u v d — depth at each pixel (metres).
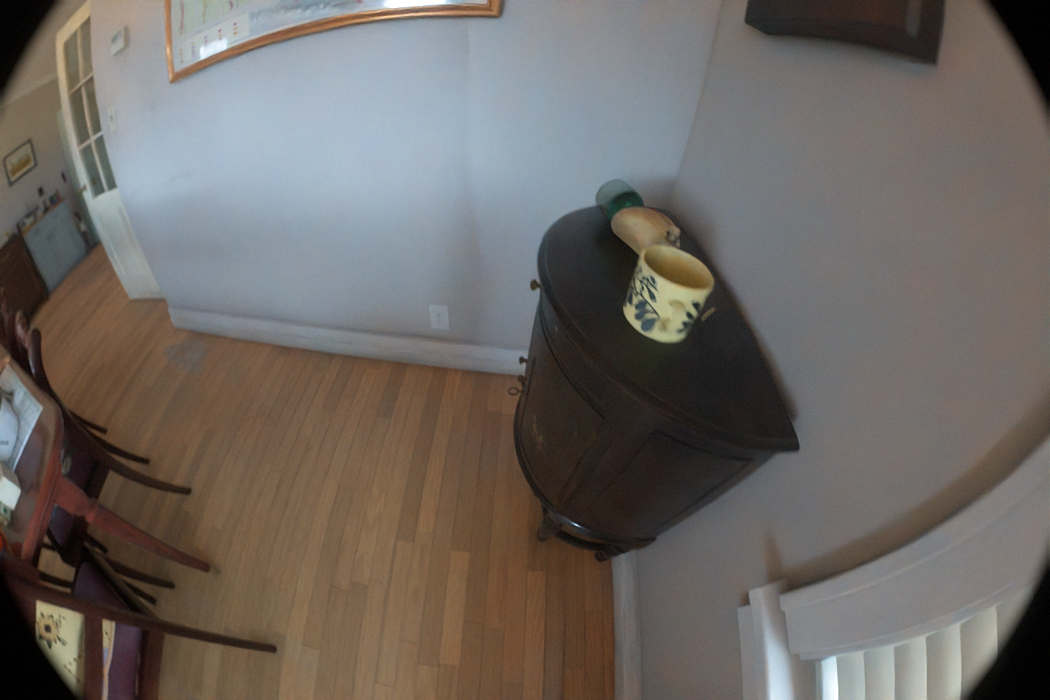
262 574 0.685
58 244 1.211
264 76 0.598
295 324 1.267
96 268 1.580
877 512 0.202
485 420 1.226
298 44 0.556
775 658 0.218
